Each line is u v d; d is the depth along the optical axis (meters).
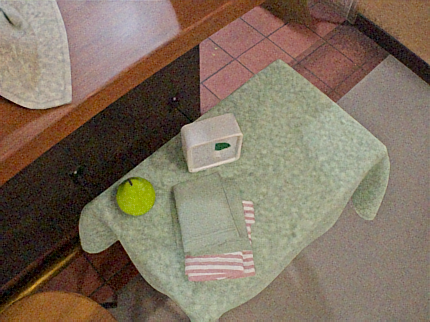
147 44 0.688
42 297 0.789
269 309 1.420
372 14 1.880
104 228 0.868
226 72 1.862
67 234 1.527
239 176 0.818
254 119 0.875
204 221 0.740
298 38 1.962
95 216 0.817
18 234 1.284
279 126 0.869
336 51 1.932
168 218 0.779
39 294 0.792
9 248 1.298
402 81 1.864
